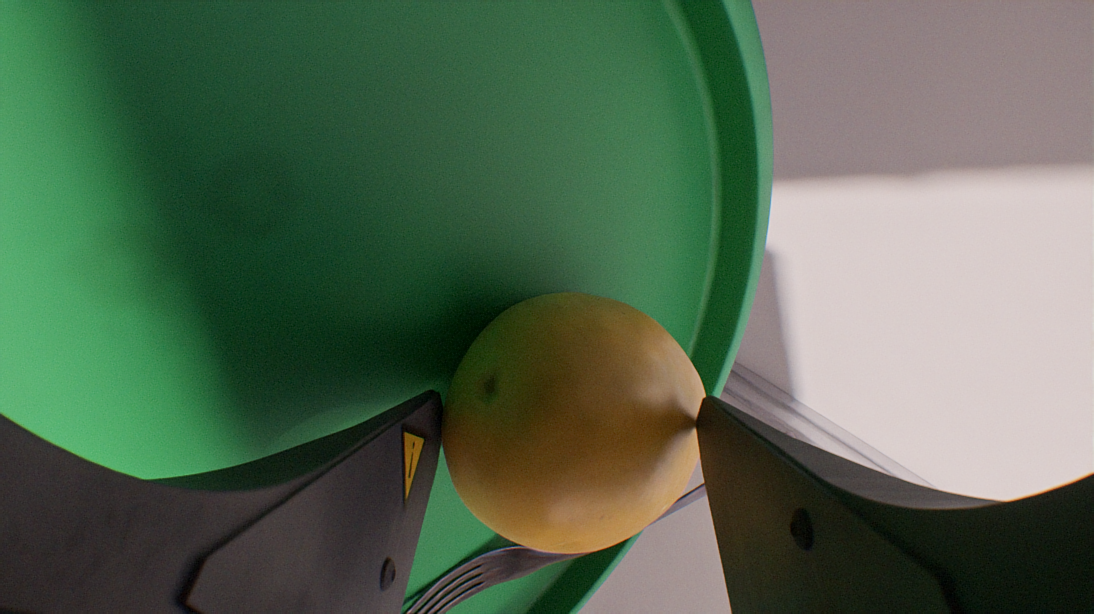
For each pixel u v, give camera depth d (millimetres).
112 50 80
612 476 122
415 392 150
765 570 95
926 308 471
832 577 72
